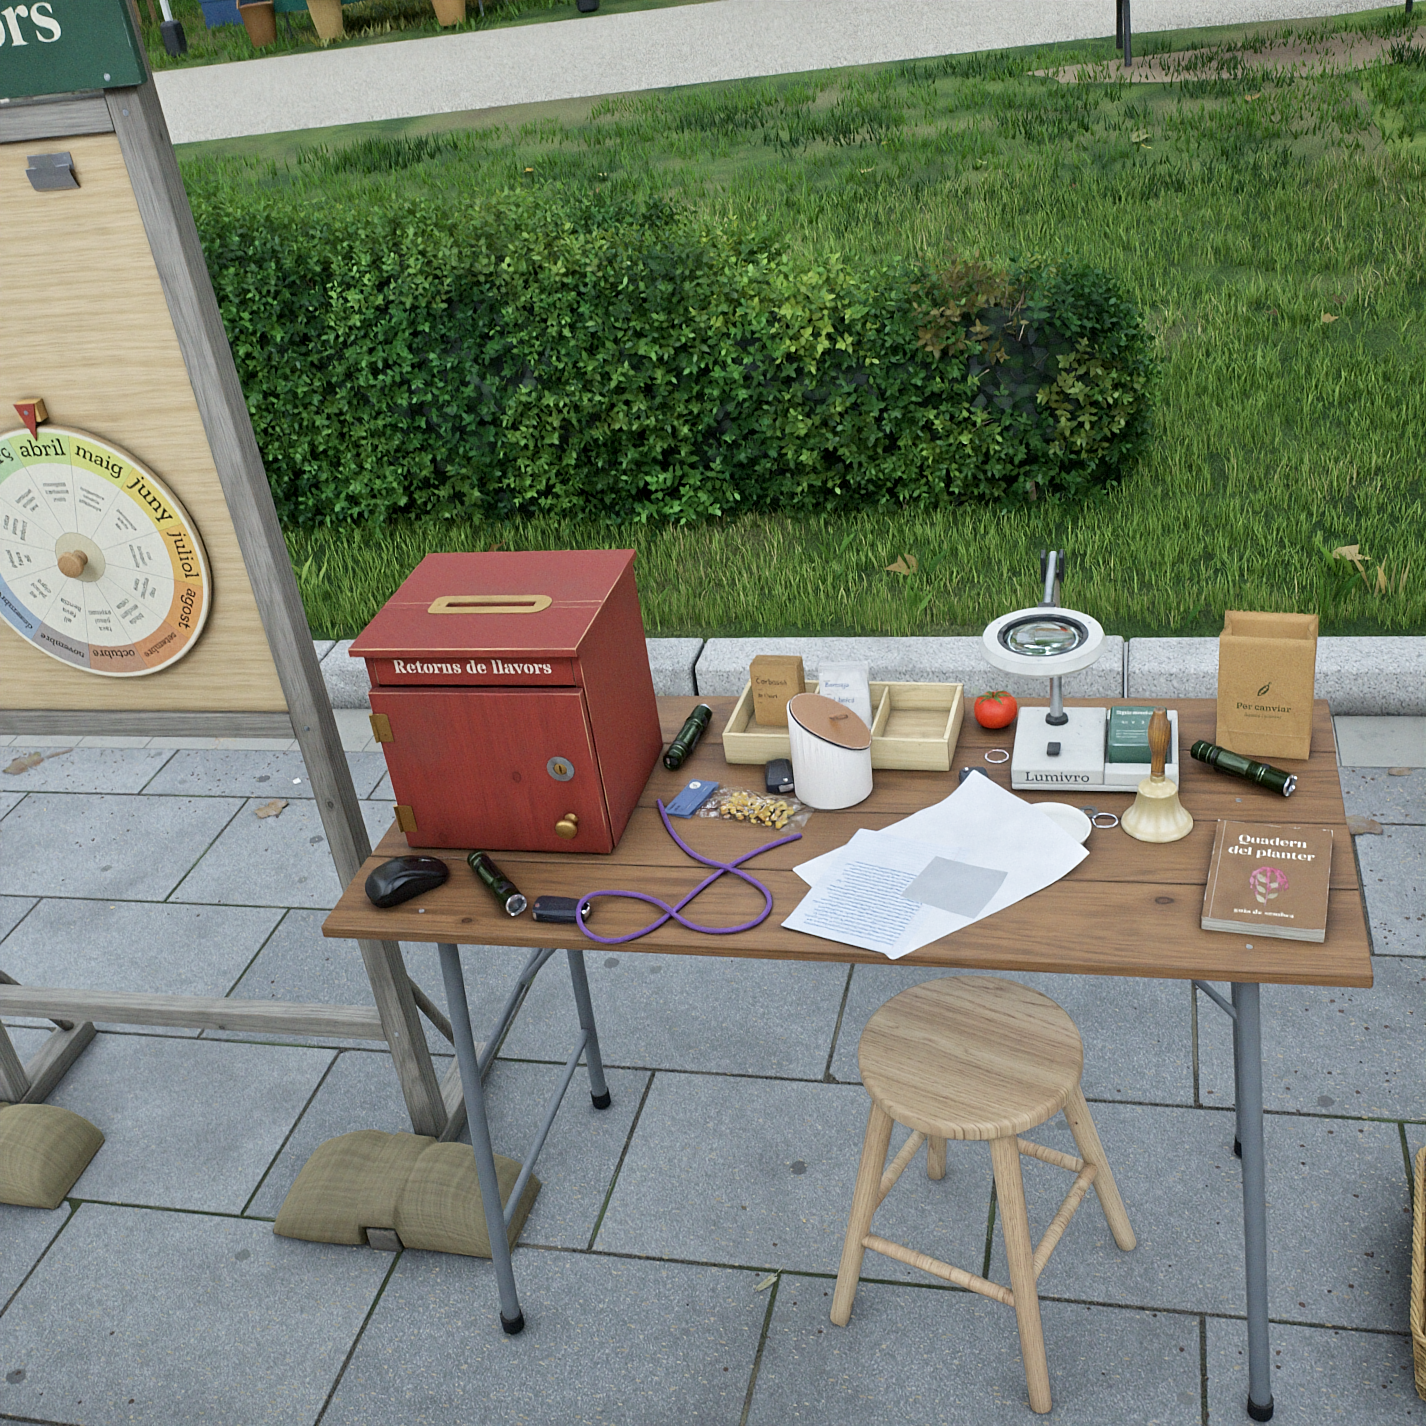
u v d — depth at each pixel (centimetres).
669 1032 292.7
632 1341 236.4
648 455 441.0
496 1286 248.4
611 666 204.4
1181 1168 250.4
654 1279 245.5
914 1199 252.1
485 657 196.2
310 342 453.7
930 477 431.7
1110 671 358.7
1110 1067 270.8
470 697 197.7
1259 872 182.9
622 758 208.8
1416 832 313.5
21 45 187.5
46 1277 262.0
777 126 837.9
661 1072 284.0
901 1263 242.0
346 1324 245.9
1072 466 432.5
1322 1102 258.0
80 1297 257.5
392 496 467.4
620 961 312.0
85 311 206.8
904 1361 227.4
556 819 204.3
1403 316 510.6
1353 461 436.1
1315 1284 229.3
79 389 213.1
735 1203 256.2
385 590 444.8
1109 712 212.8
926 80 888.5
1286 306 528.8
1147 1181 249.1
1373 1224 236.7
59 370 212.3
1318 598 373.1
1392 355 489.8
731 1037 289.4
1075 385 407.9
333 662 410.5
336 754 235.9
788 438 431.5
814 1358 229.8
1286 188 642.2
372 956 252.5
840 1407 222.5
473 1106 219.8
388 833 216.8
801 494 449.3
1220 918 177.0
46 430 215.7
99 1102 296.9
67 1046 305.4
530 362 431.1
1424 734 340.9
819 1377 227.0
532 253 428.9
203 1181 276.0
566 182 822.8
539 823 205.3
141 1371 243.5
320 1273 255.2
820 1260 244.4
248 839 367.2
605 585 203.5
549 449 448.2
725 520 457.0
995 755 213.5
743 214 724.1
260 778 389.9
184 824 376.5
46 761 411.4
